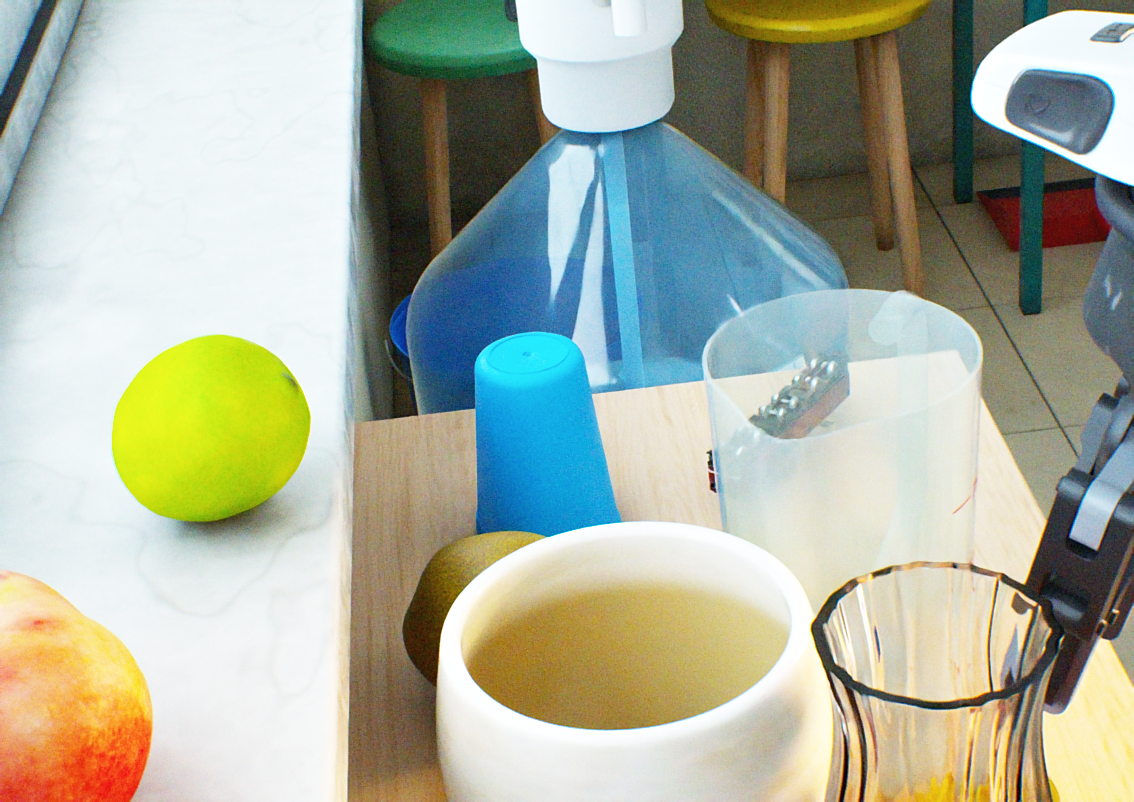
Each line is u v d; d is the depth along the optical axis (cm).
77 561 73.4
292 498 75.7
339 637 68.6
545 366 93.2
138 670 58.4
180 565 72.5
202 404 70.6
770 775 66.9
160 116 110.9
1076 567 60.7
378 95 311.4
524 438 93.4
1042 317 278.0
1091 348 269.5
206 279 92.7
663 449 104.9
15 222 100.3
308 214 97.8
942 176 320.3
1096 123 58.3
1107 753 81.7
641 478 102.7
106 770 56.4
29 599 58.3
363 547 99.6
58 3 122.6
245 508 73.3
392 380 277.8
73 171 105.3
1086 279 286.4
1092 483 59.3
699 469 102.9
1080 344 270.7
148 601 70.8
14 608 57.7
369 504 103.0
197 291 91.7
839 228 307.7
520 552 74.4
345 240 95.1
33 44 119.6
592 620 77.7
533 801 66.5
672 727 65.1
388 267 301.7
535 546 74.7
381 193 307.6
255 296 90.7
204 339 72.9
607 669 78.9
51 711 55.1
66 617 57.4
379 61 265.4
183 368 71.4
